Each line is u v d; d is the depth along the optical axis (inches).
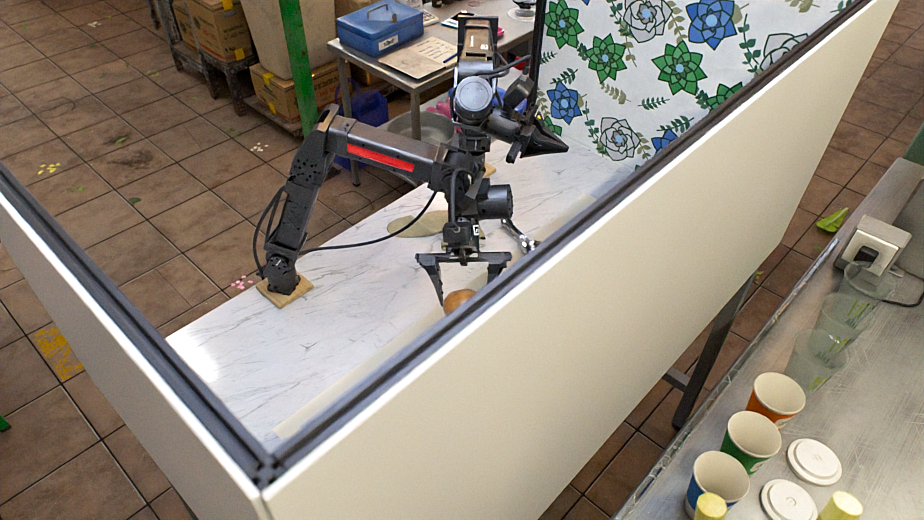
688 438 44.55
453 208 39.45
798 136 42.03
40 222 23.33
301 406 46.15
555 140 44.93
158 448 32.38
